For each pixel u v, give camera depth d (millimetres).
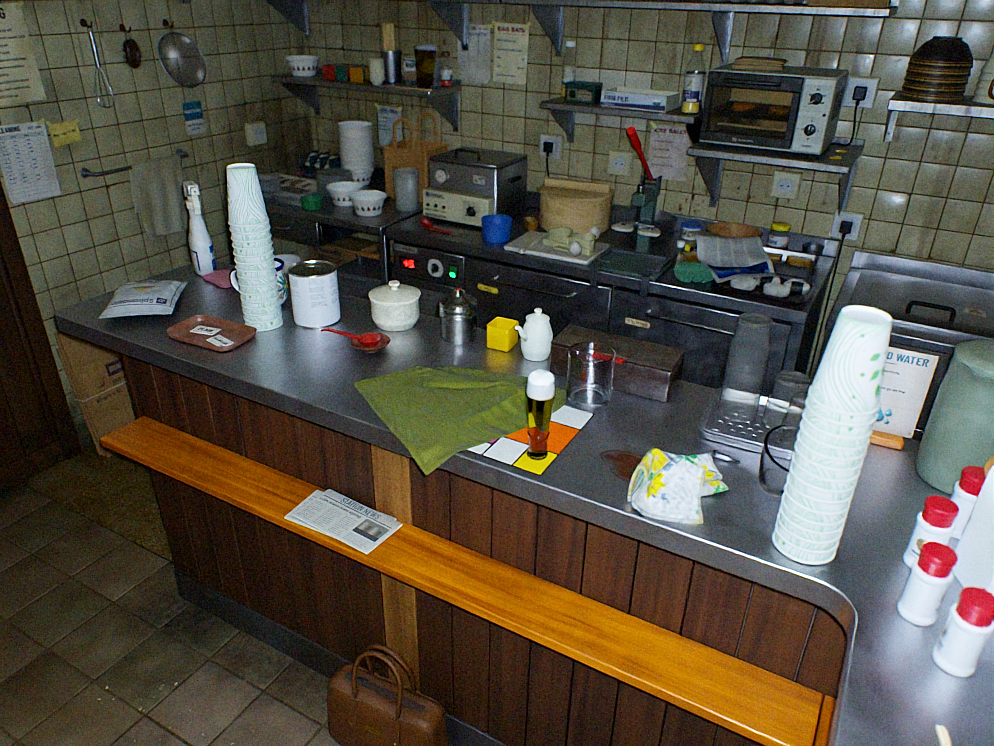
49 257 2542
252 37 3047
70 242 2593
